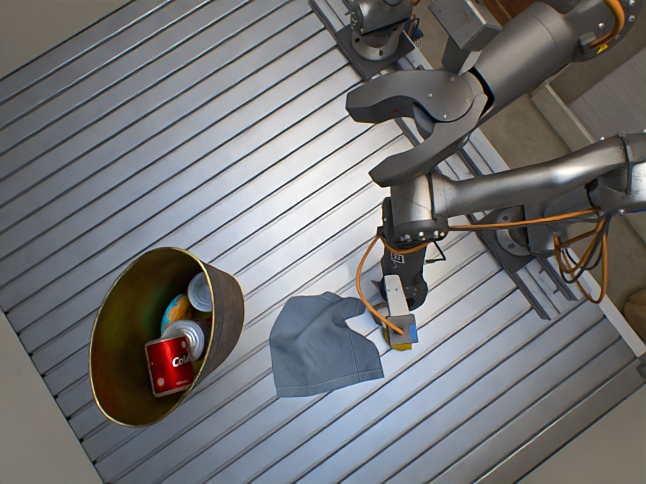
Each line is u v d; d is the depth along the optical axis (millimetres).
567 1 359
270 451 849
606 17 346
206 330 748
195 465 845
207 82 950
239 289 864
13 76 948
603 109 1445
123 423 565
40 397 827
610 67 1326
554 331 885
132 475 842
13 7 827
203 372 620
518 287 892
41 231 903
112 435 851
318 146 933
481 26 274
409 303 725
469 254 904
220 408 860
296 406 861
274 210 913
